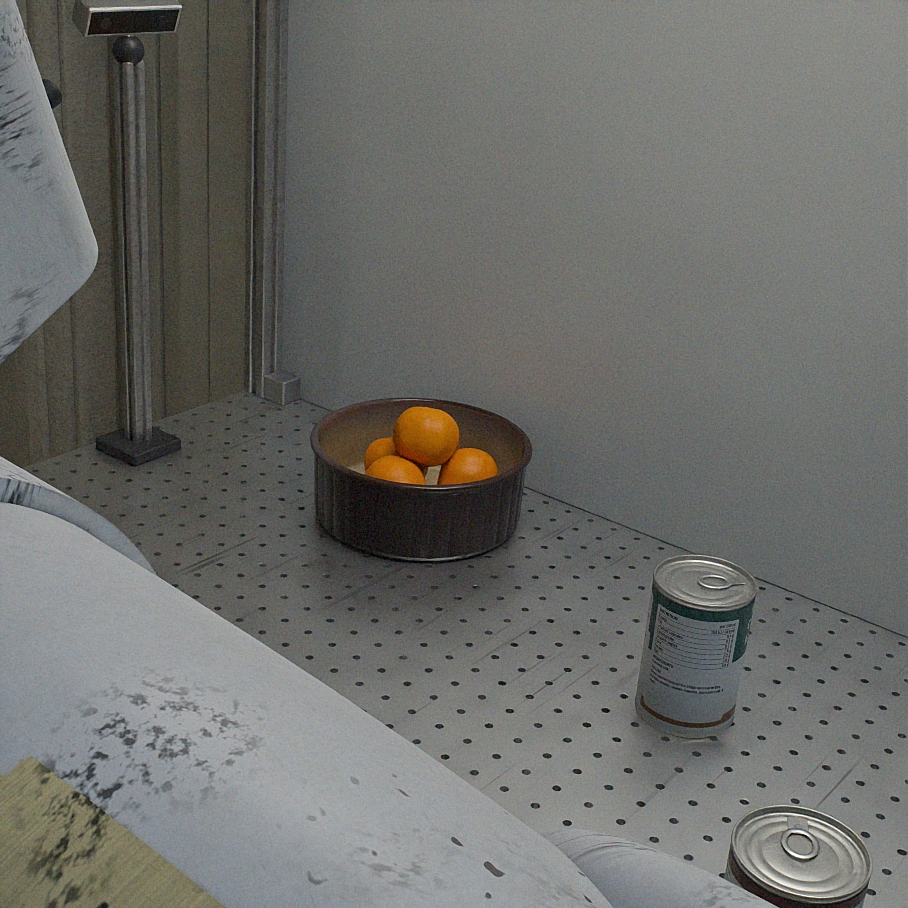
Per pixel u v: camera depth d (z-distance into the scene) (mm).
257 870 121
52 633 145
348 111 1362
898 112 1027
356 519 1204
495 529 1224
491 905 126
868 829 918
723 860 882
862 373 1105
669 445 1239
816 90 1061
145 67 1766
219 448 1394
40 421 1963
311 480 1342
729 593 979
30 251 260
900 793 956
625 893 143
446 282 1347
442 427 1226
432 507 1182
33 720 132
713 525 1235
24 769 127
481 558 1223
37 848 120
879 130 1040
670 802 931
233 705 140
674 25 1119
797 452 1161
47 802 124
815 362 1127
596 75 1178
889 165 1043
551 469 1332
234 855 122
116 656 143
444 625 1117
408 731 985
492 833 138
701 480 1229
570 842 156
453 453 1246
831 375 1122
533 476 1348
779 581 1208
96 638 146
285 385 1494
